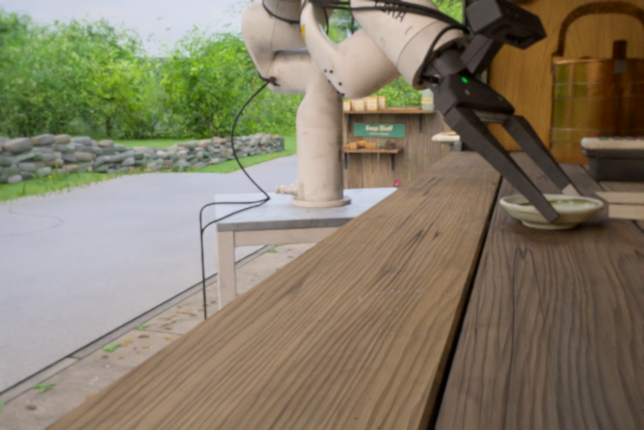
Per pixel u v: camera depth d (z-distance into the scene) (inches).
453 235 22.09
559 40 48.27
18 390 85.14
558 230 22.83
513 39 24.22
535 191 21.64
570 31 57.33
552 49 58.08
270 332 12.84
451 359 12.49
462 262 18.31
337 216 43.11
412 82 25.86
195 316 114.31
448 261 18.45
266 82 47.37
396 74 29.55
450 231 22.79
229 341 12.38
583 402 9.71
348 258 18.97
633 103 45.19
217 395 10.06
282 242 42.39
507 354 11.62
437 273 17.16
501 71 59.83
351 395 10.01
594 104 45.62
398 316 13.72
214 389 10.28
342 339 12.41
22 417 77.44
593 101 45.63
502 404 9.69
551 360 11.32
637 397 9.84
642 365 11.04
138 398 9.99
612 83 44.91
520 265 17.98
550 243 20.74
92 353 97.55
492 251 19.72
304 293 15.49
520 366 11.08
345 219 42.87
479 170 43.43
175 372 10.96
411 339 12.36
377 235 22.25
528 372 10.83
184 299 125.19
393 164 212.58
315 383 10.46
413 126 208.40
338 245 20.74
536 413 9.39
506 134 60.71
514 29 23.30
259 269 146.71
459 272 17.23
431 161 208.59
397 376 10.69
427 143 207.94
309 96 46.23
